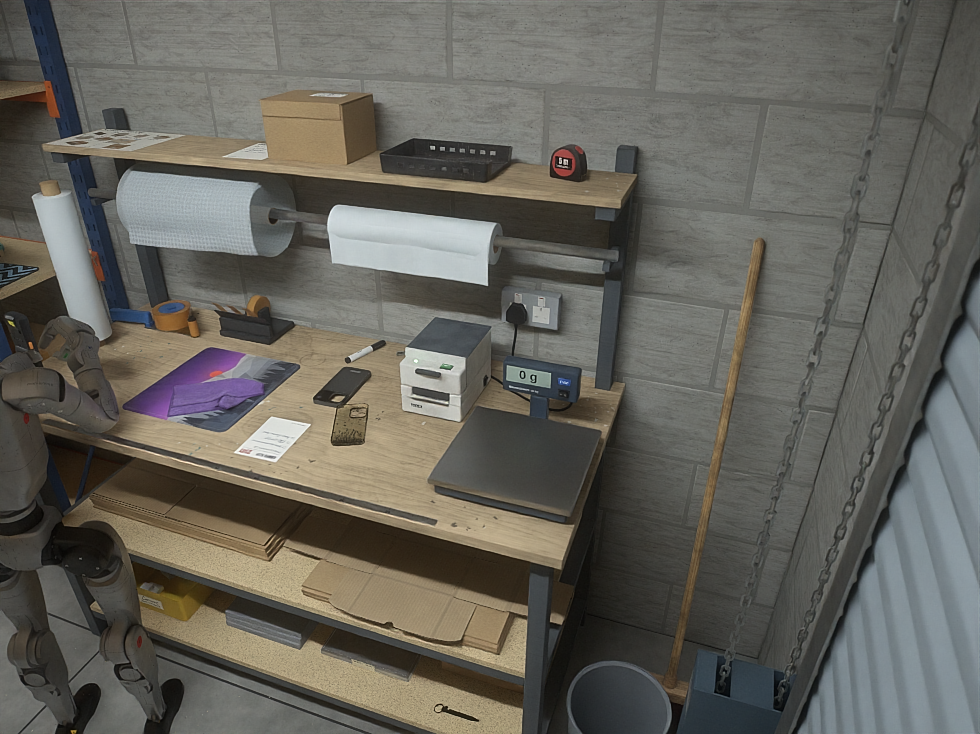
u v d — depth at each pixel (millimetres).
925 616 724
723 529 1878
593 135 1496
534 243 1488
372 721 1885
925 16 1199
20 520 1420
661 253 1571
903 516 858
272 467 1449
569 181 1395
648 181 1504
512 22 1438
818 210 1415
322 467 1451
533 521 1316
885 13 1217
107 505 1894
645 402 1770
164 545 1810
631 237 1576
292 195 1823
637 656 2075
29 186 2130
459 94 1548
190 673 2004
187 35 1698
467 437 1464
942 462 756
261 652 1911
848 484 1381
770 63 1318
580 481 1342
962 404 731
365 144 1561
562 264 1664
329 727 1867
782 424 1672
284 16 1593
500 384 1747
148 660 1725
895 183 1344
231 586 1716
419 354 1578
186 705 1914
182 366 1806
